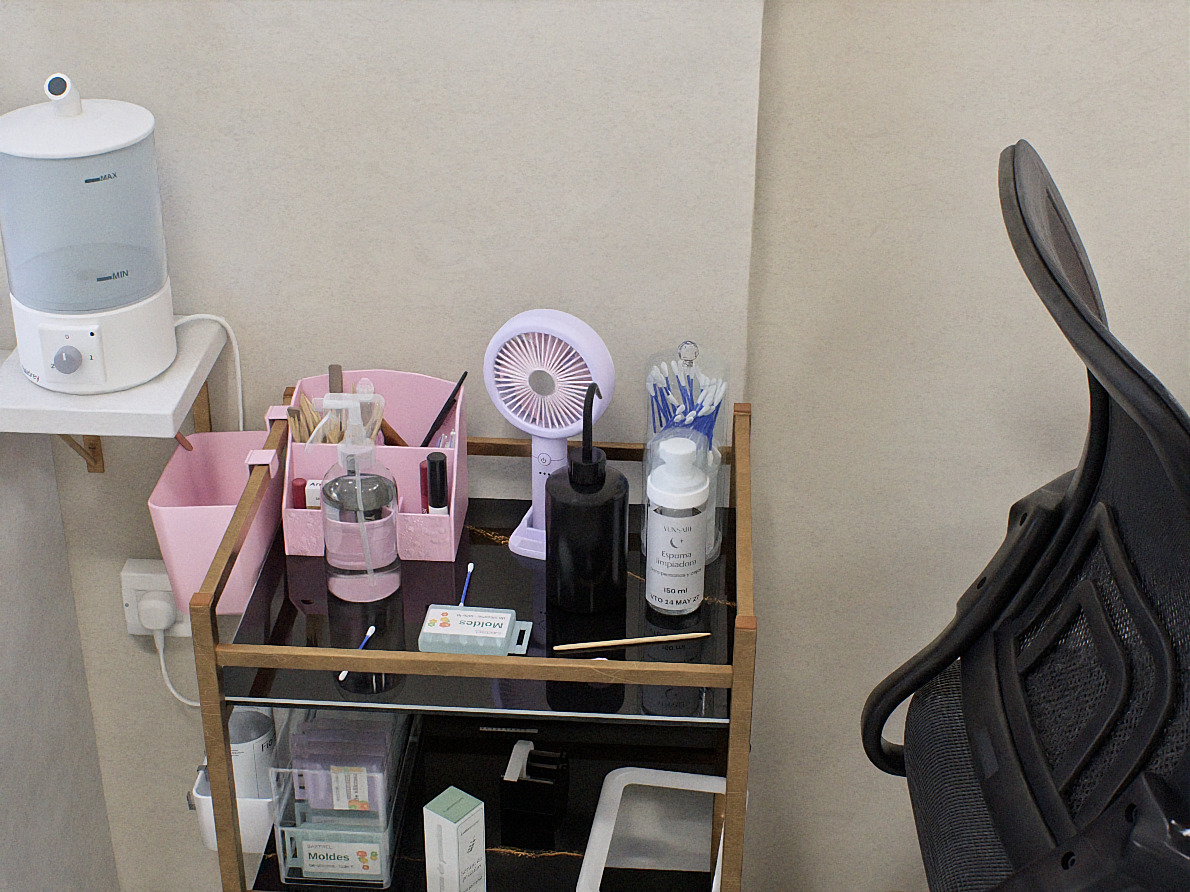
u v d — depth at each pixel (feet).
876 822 6.827
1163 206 5.627
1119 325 5.823
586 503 4.907
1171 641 4.197
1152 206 5.629
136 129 4.878
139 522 5.924
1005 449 6.057
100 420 5.034
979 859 4.583
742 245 5.349
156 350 5.134
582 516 4.923
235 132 5.276
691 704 4.733
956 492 6.145
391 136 5.254
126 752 6.377
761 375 5.982
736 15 5.030
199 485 5.630
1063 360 5.893
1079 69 5.441
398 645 4.949
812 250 5.766
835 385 5.983
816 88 5.518
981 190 5.639
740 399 5.587
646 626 5.038
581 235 5.364
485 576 5.248
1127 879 4.001
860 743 6.659
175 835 6.544
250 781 5.684
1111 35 5.387
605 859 5.293
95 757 6.350
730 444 5.662
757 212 5.717
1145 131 5.518
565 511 4.932
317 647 4.936
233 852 4.910
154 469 5.826
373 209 5.364
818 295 5.837
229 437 5.567
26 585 5.619
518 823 5.552
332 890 5.288
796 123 5.574
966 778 4.856
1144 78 5.442
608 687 4.794
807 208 5.701
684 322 5.477
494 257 5.413
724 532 5.467
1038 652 4.788
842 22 5.418
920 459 6.094
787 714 6.616
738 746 4.642
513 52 5.117
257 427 5.732
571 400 5.170
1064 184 5.613
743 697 4.569
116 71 5.209
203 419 5.711
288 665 4.618
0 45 5.191
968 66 5.458
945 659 5.108
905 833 6.844
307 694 4.754
